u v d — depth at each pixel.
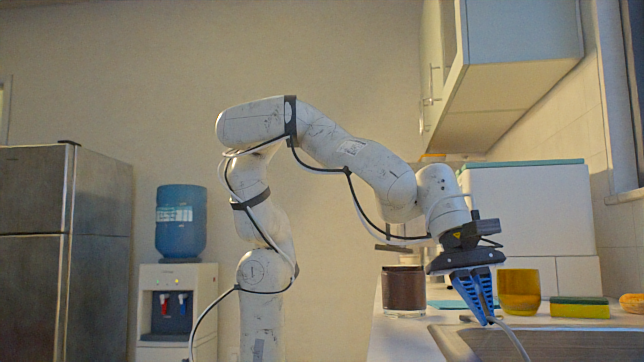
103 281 2.474
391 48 2.776
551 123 1.612
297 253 2.684
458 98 1.683
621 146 1.212
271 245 1.021
